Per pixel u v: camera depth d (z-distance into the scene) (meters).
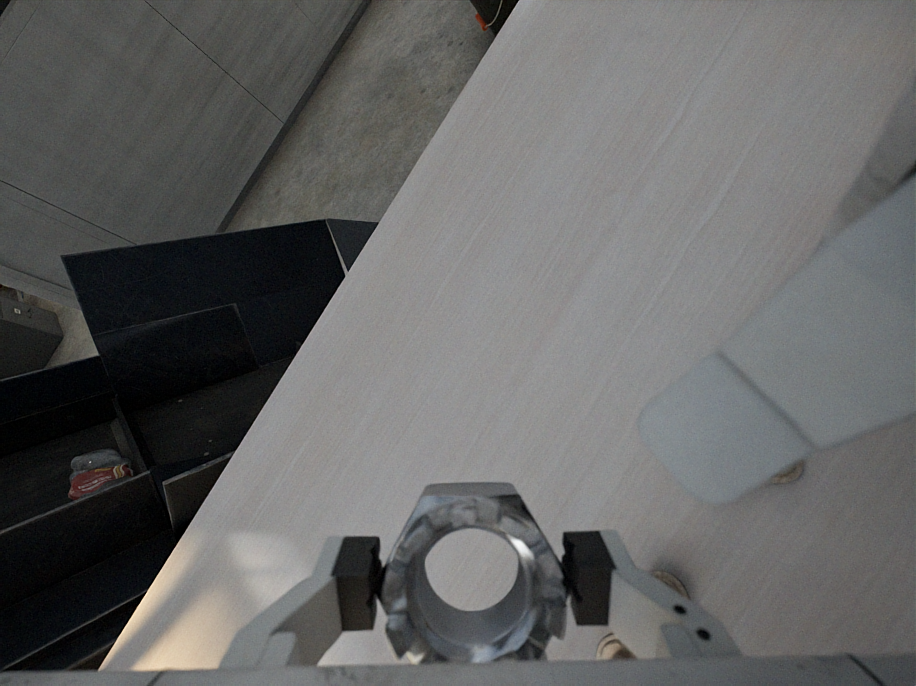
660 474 0.210
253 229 1.203
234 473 0.372
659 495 0.208
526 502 0.238
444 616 0.127
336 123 2.248
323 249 1.314
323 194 2.088
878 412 0.054
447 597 0.243
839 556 0.170
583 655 0.202
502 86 0.361
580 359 0.250
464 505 0.113
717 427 0.068
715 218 0.237
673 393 0.071
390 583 0.108
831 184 0.214
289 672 0.081
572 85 0.322
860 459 0.176
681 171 0.256
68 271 0.960
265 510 0.339
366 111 2.138
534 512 0.234
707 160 0.250
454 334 0.301
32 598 0.616
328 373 0.353
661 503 0.206
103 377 0.926
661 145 0.268
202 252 1.121
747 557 0.184
